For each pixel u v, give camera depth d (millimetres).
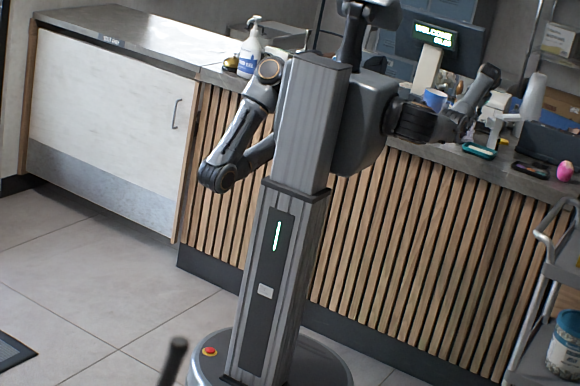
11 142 3890
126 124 3593
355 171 2272
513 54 5465
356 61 2266
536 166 2930
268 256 2311
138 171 3619
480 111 2859
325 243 3232
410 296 3097
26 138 3928
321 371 2637
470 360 3045
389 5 2175
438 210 2960
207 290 3511
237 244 3448
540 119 3934
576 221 2553
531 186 2726
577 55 5247
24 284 3268
